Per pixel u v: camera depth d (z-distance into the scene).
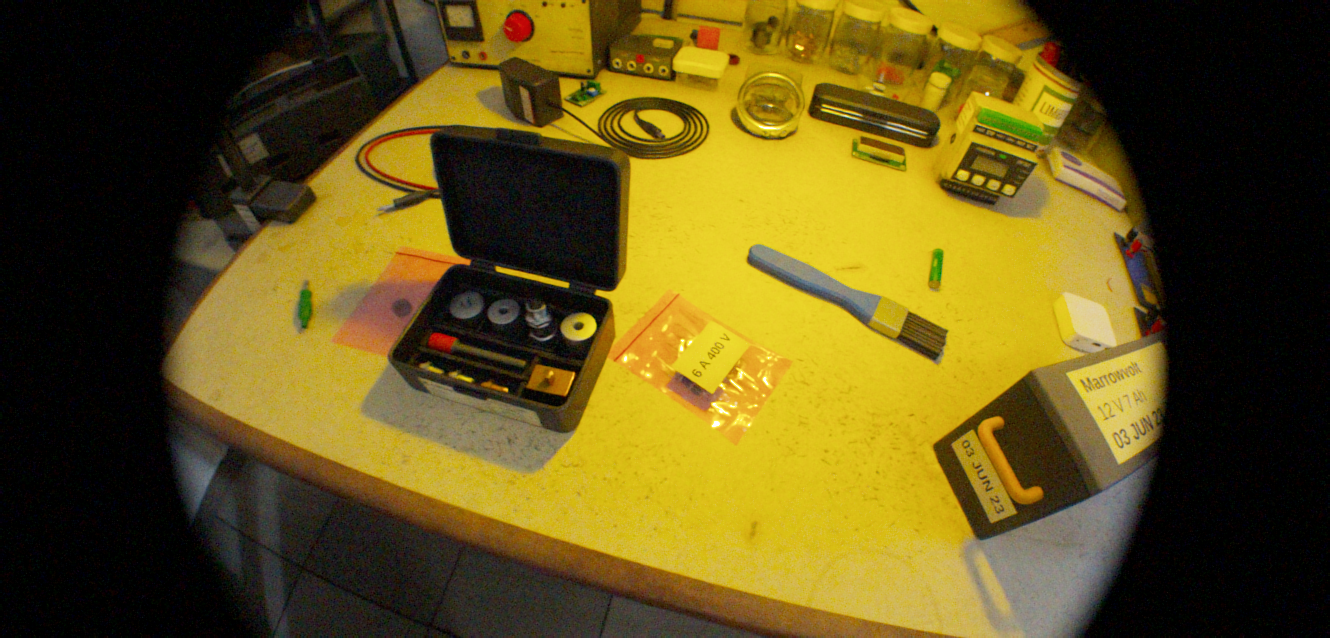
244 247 0.348
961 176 0.394
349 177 0.403
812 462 0.267
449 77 0.520
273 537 0.881
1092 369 0.196
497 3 0.456
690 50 0.508
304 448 0.255
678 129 0.462
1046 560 0.235
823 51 0.610
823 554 0.238
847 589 0.228
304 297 0.308
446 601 0.849
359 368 0.288
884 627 0.217
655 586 0.227
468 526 0.238
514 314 0.287
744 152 0.444
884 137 0.480
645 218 0.381
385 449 0.258
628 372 0.296
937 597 0.225
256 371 0.282
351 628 0.801
